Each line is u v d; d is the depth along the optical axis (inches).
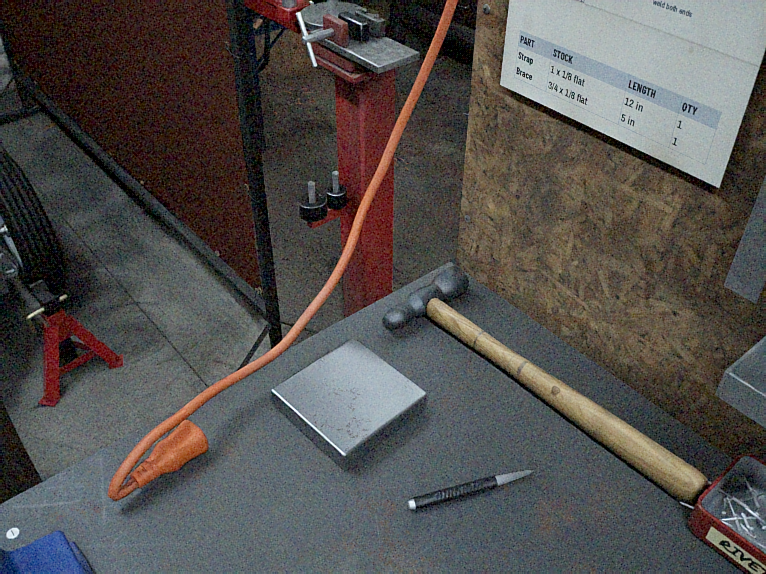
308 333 78.53
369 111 48.61
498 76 26.30
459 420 26.37
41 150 107.23
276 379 27.82
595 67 22.70
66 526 23.06
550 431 26.00
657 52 20.86
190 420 26.31
